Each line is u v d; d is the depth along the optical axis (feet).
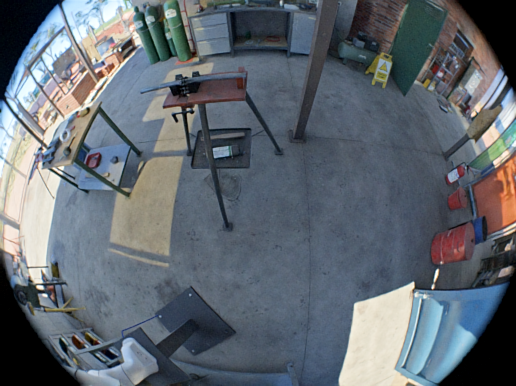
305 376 2.628
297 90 6.343
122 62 9.059
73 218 4.359
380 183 4.857
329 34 2.191
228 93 2.184
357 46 6.232
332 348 3.024
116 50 7.617
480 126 2.382
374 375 2.130
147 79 7.236
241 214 4.583
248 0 5.159
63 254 3.672
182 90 2.182
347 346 2.987
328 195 4.745
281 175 4.978
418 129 5.873
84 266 3.680
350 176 4.953
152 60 7.642
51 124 7.496
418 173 4.989
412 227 4.251
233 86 2.241
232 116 5.811
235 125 5.656
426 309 2.431
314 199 4.709
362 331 3.143
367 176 4.950
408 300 3.298
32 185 4.991
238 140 3.849
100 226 4.335
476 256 3.097
